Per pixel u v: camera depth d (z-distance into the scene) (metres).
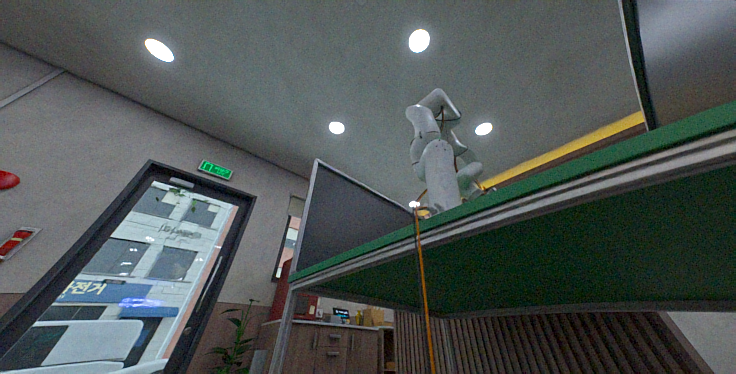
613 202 0.519
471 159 1.116
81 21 2.097
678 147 0.387
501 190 0.533
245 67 2.289
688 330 2.154
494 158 3.248
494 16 1.946
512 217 0.507
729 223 0.577
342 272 0.854
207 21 2.014
